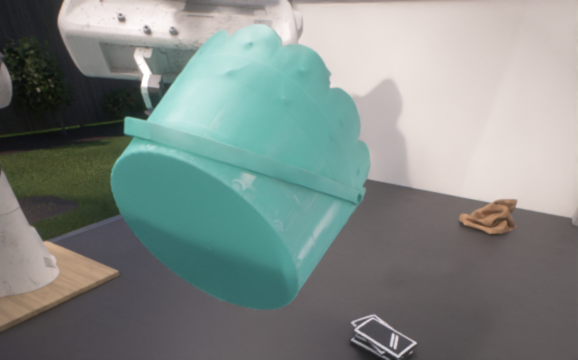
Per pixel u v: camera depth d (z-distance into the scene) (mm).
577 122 1028
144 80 281
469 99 1125
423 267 851
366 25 1159
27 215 3184
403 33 1121
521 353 615
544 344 637
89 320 648
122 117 7079
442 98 1159
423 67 1141
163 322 650
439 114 1186
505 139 1132
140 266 809
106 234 938
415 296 748
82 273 753
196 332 630
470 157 1207
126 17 291
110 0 301
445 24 1060
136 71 313
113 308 679
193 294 725
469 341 636
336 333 641
